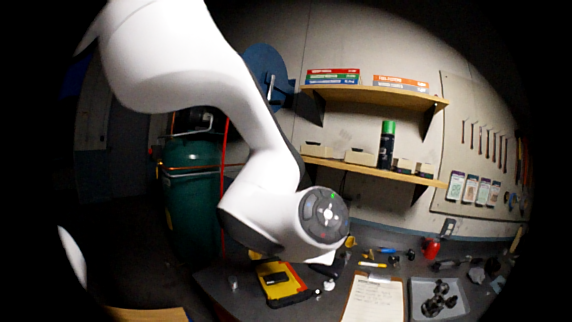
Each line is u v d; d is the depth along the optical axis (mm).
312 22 897
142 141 2082
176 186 835
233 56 121
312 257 173
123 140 1675
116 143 1533
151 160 813
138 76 52
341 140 870
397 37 621
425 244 599
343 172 871
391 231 718
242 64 140
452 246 488
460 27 289
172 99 88
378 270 491
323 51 882
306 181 987
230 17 1448
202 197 952
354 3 707
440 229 564
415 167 600
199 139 960
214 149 1054
